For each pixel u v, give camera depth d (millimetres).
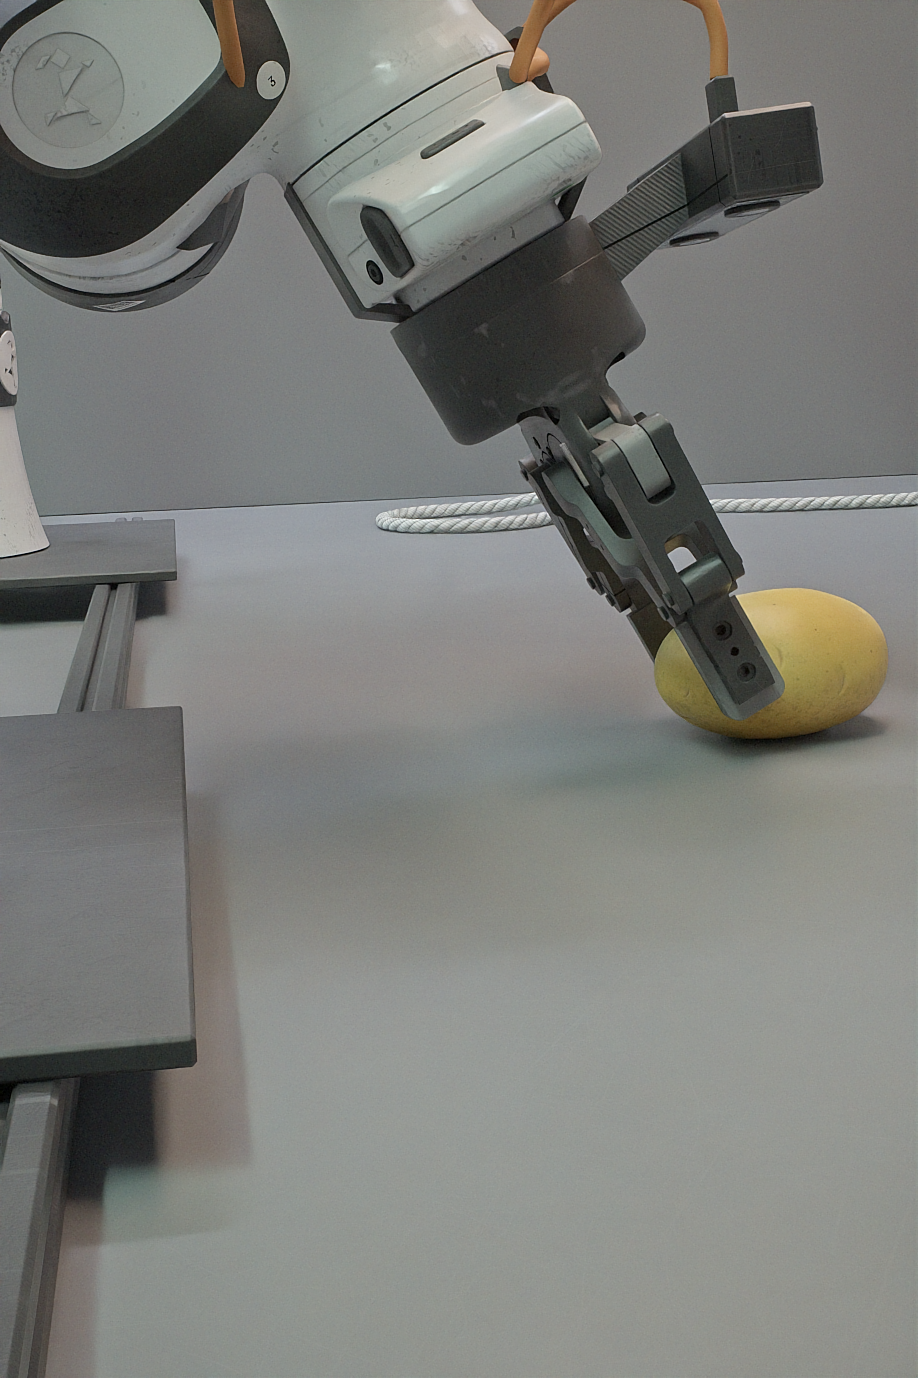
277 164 580
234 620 949
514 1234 290
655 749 622
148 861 413
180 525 1467
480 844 513
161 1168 317
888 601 935
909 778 571
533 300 571
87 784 489
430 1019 383
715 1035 369
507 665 791
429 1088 347
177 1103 345
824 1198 298
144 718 573
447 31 560
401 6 555
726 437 1673
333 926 446
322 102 558
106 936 361
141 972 340
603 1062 357
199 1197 306
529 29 544
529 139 516
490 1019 381
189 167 548
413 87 552
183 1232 294
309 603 1001
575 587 1027
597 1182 307
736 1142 320
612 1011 384
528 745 635
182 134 538
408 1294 273
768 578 1037
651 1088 344
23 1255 247
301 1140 327
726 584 566
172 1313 270
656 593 583
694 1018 378
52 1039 308
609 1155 316
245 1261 284
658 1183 305
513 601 982
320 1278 278
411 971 412
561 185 529
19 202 545
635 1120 330
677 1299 269
